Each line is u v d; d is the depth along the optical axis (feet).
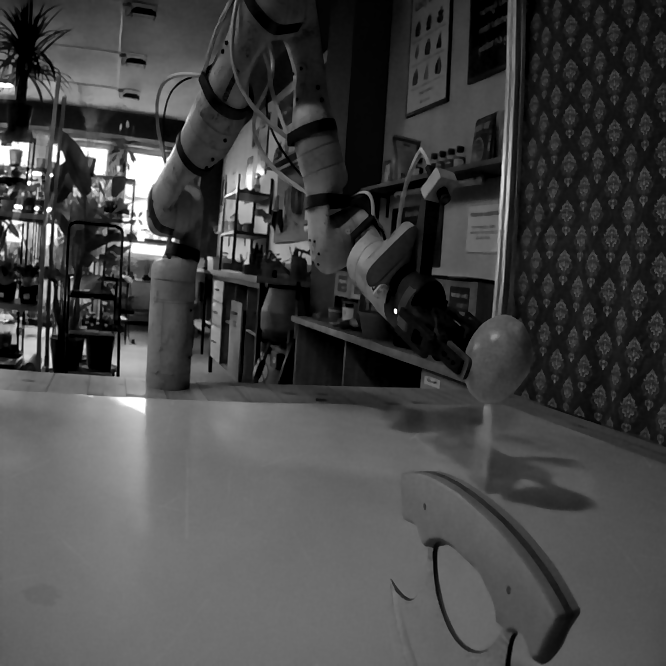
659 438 3.332
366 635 1.238
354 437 2.938
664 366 3.358
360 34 12.181
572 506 2.162
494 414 3.869
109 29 17.542
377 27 12.336
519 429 3.475
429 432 3.202
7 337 15.599
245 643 1.154
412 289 2.309
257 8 2.518
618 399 3.695
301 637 1.205
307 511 1.923
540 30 4.600
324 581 1.467
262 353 13.716
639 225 3.575
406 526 1.881
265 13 2.521
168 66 21.215
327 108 2.721
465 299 7.760
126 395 3.208
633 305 3.610
